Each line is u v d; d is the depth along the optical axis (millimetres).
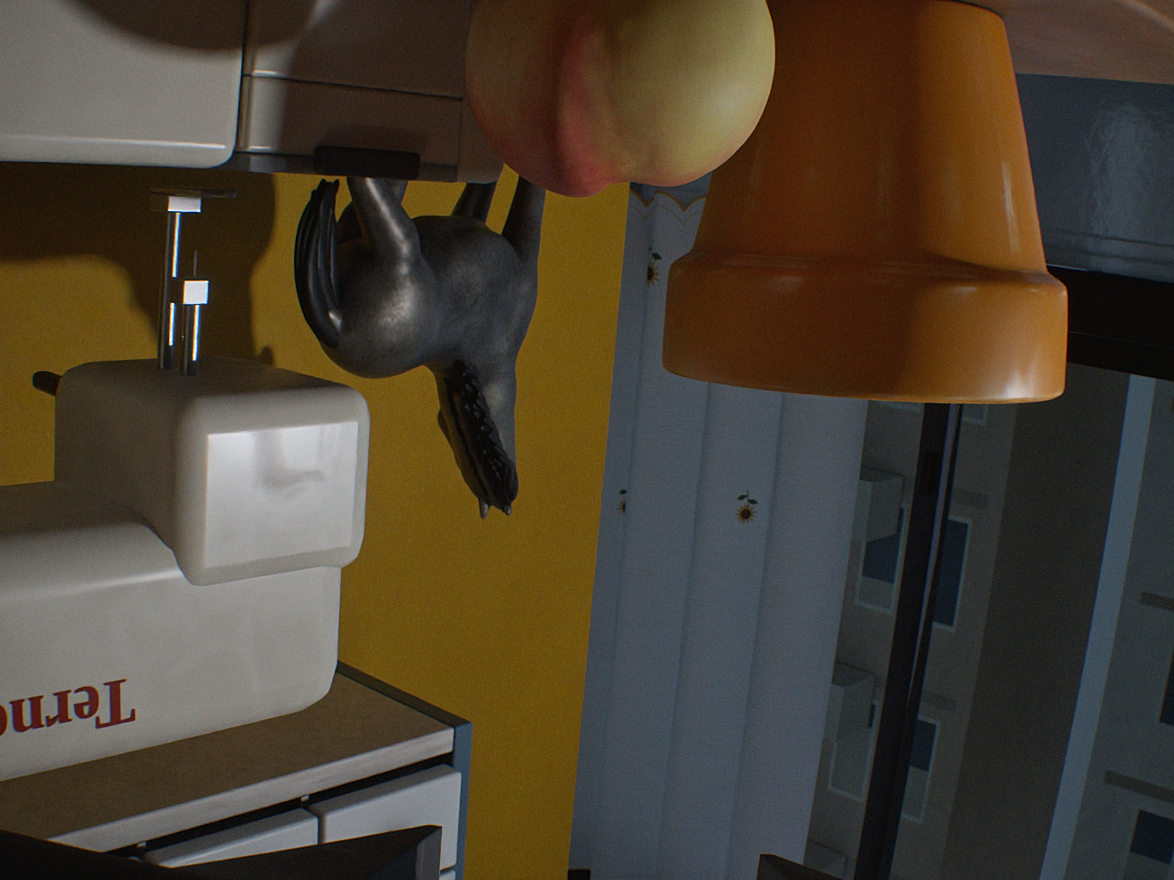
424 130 469
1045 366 443
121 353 803
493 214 1008
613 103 352
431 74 467
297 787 754
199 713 506
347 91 442
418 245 643
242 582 510
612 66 348
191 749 766
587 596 1167
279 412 507
